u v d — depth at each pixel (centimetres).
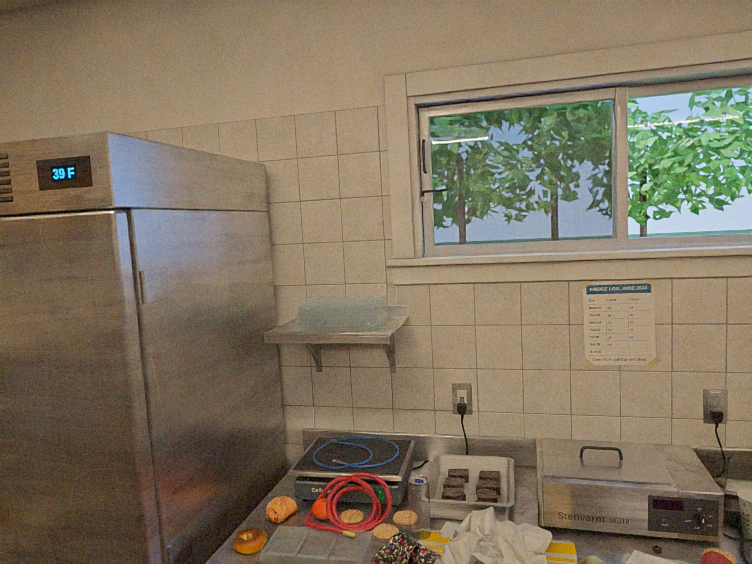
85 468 134.3
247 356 182.9
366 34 190.0
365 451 183.1
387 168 193.2
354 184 196.8
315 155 199.2
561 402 187.3
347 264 200.8
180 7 206.0
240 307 179.2
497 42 179.8
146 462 133.0
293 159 201.4
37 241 130.3
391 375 201.5
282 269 207.4
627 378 181.2
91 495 134.8
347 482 170.3
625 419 182.8
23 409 137.1
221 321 167.7
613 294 179.2
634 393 181.2
